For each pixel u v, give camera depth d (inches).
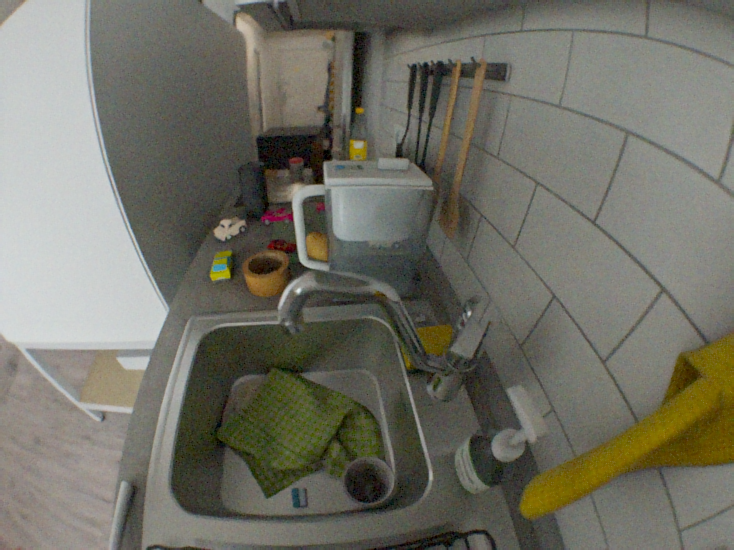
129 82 13.15
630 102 5.15
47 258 15.42
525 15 8.06
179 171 25.36
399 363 17.69
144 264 19.38
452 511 10.48
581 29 5.61
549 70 8.35
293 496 15.16
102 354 42.43
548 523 8.83
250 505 14.63
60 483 25.16
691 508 2.34
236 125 47.83
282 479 16.20
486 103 13.88
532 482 5.89
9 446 22.87
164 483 10.06
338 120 59.85
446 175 21.01
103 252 17.25
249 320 19.29
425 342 16.88
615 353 7.50
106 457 34.08
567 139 8.76
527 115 10.79
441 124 20.43
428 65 18.48
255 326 19.30
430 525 10.00
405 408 16.28
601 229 8.05
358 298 9.21
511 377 14.29
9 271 14.02
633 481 5.35
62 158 11.17
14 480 17.78
